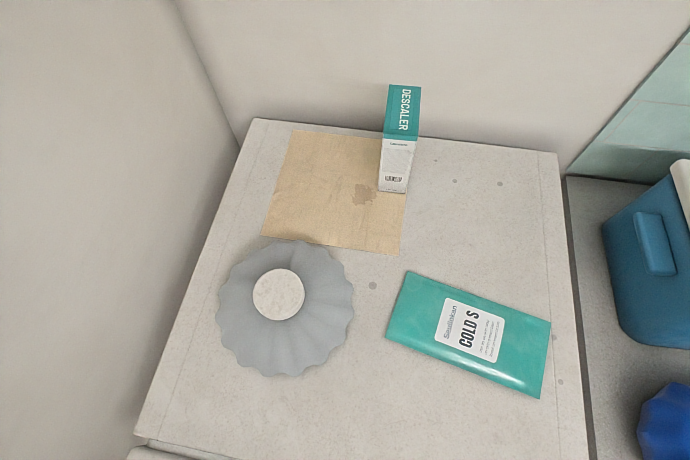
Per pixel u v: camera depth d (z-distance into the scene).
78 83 0.418
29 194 0.380
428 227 0.600
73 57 0.407
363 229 0.599
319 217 0.614
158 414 0.485
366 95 0.668
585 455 0.449
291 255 0.529
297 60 0.625
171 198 0.635
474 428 0.466
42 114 0.381
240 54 0.634
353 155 0.672
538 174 0.641
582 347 0.600
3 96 0.340
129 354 0.581
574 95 0.588
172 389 0.499
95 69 0.439
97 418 0.528
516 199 0.619
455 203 0.619
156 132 0.569
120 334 0.553
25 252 0.385
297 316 0.480
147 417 0.484
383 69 0.610
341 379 0.498
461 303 0.526
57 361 0.445
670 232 0.517
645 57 0.511
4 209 0.357
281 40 0.594
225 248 0.594
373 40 0.565
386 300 0.547
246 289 0.503
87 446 0.516
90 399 0.509
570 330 0.518
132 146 0.521
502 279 0.556
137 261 0.569
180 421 0.481
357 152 0.675
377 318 0.535
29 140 0.371
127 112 0.502
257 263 0.525
